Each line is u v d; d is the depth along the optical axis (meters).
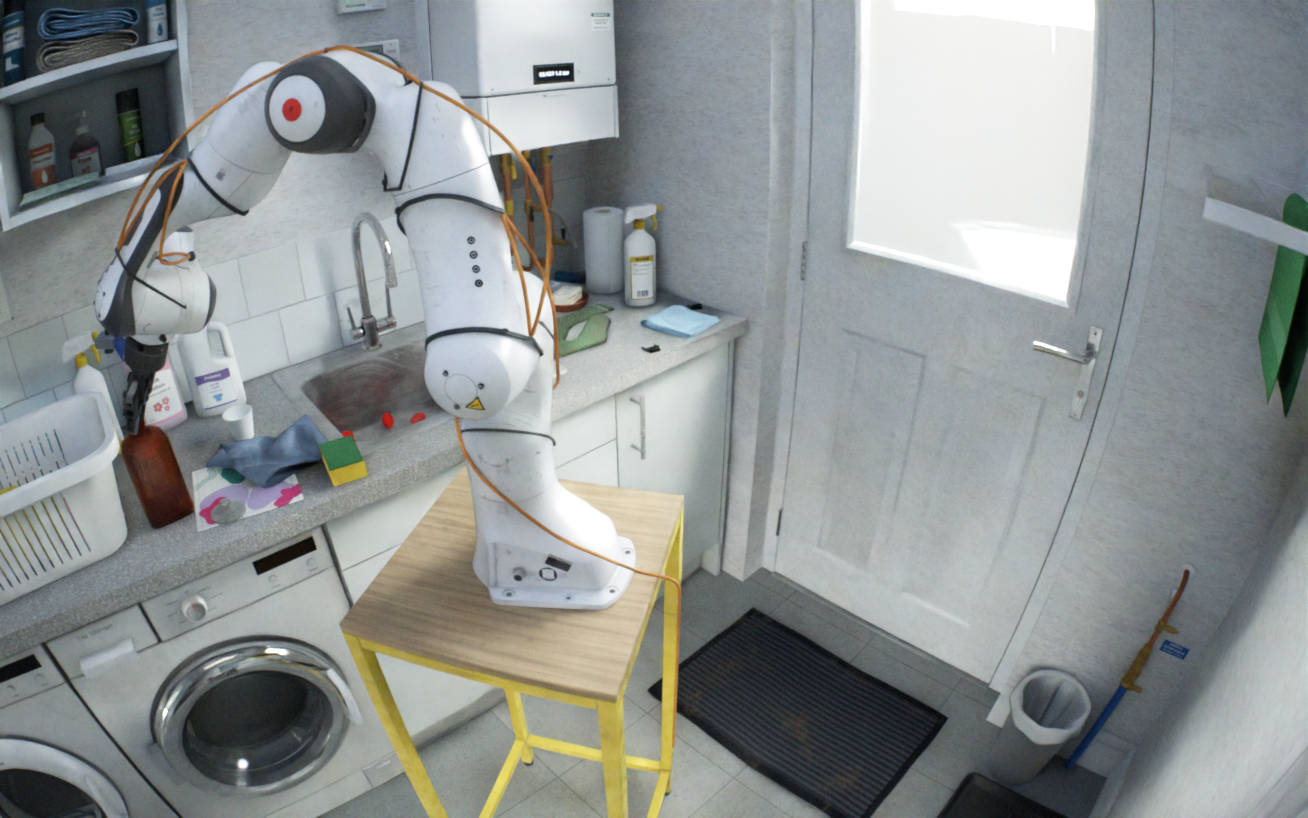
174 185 0.665
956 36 1.228
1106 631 1.205
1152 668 1.114
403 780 1.447
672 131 1.772
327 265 1.580
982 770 1.357
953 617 1.660
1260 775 0.372
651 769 1.381
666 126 1.782
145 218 0.684
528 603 0.842
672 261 1.928
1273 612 0.653
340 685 1.162
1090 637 1.240
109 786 0.869
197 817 1.053
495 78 1.421
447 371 0.672
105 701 0.880
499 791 1.316
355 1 1.377
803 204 1.662
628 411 1.609
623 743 0.778
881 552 1.801
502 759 1.528
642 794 1.430
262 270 1.466
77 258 1.145
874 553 1.818
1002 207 1.286
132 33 0.904
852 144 1.497
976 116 1.262
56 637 0.800
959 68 1.251
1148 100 0.958
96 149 1.048
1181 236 0.921
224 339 1.337
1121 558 1.154
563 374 1.501
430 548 0.949
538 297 0.811
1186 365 0.972
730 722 1.611
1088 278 1.174
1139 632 1.136
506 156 1.748
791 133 1.605
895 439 1.665
